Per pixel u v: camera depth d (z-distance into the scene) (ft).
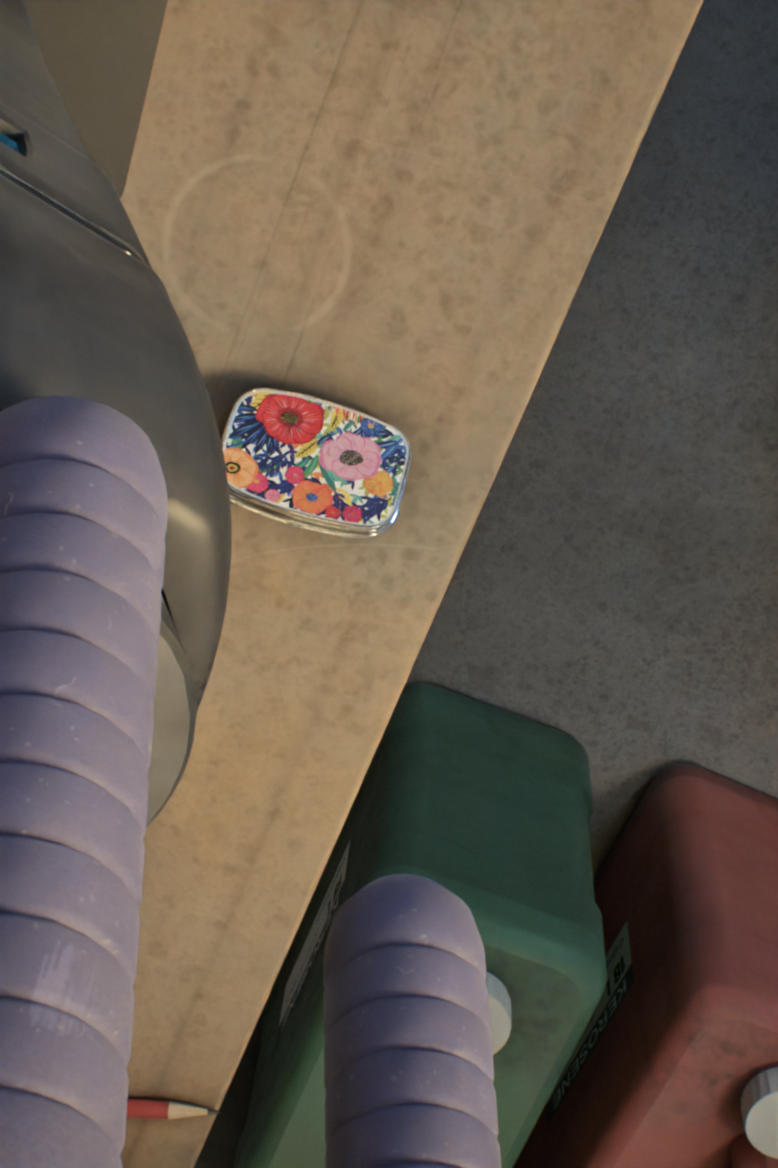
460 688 5.402
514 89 2.029
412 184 2.073
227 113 2.055
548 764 5.183
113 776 0.438
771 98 4.744
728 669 5.337
